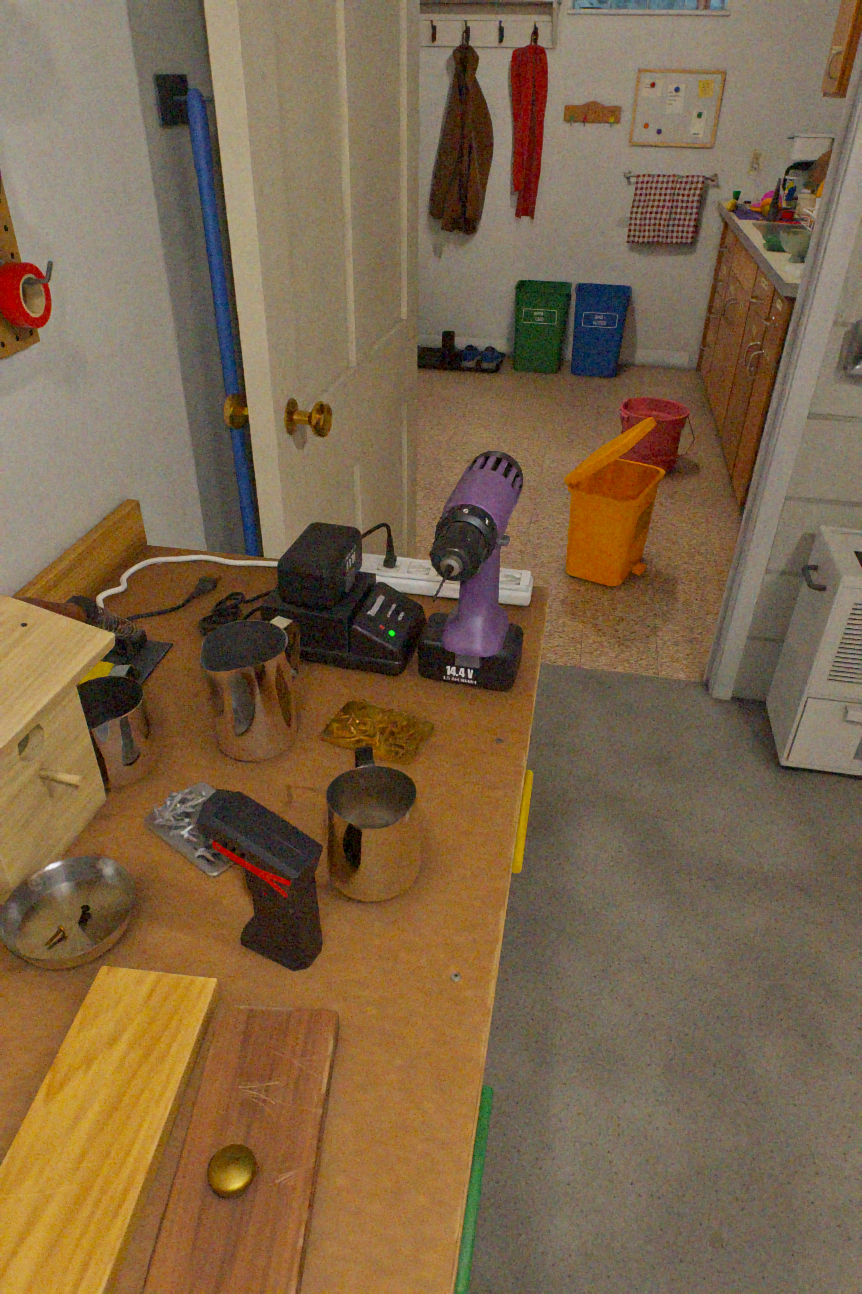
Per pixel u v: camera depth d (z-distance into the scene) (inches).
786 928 68.38
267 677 30.90
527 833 76.49
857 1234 50.27
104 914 26.48
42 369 38.13
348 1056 23.11
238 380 59.84
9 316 33.17
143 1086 21.59
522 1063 58.63
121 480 45.90
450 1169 20.77
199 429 54.61
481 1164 25.09
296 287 49.44
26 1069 22.66
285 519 51.27
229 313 52.55
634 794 80.90
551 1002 62.54
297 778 32.19
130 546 45.98
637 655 100.46
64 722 27.78
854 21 137.39
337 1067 22.85
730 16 163.81
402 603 39.20
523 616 42.15
